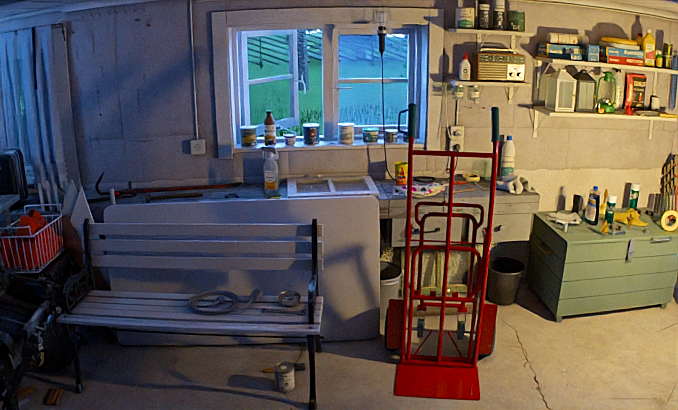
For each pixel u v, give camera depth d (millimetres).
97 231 2723
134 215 2844
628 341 2897
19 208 2915
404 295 2676
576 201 3330
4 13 2584
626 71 3232
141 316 2494
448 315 3288
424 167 3352
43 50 3097
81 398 2482
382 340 3044
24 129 3275
